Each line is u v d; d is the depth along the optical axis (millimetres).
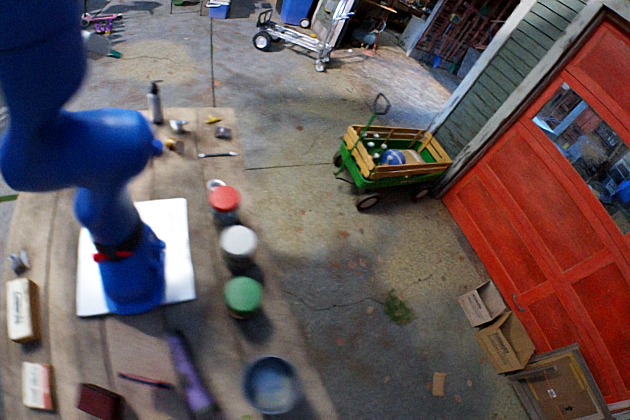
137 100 1549
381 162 1931
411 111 3545
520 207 1895
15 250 261
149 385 279
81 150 202
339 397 1089
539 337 1780
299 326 1248
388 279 1693
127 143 246
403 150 2197
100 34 375
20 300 210
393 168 1725
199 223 588
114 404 240
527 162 1808
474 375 1472
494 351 1557
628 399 1106
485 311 1639
